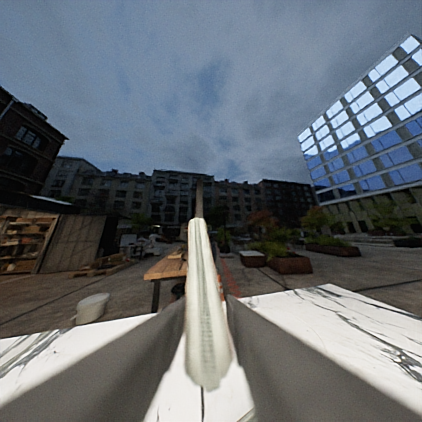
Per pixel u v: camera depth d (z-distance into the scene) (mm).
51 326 1146
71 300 1595
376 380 191
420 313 1224
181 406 166
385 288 1752
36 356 239
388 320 315
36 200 2692
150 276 618
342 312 349
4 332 1085
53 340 275
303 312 352
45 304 1517
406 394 174
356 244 6880
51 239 2996
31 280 2337
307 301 406
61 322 1196
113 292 1791
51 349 253
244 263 2999
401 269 2555
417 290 1678
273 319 327
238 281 2100
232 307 53
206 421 153
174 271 654
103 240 3890
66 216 3191
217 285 73
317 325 303
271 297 435
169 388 186
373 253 4296
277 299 422
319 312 351
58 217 3149
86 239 3213
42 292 1835
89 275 2482
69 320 1222
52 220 3168
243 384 189
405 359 220
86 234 3232
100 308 1271
